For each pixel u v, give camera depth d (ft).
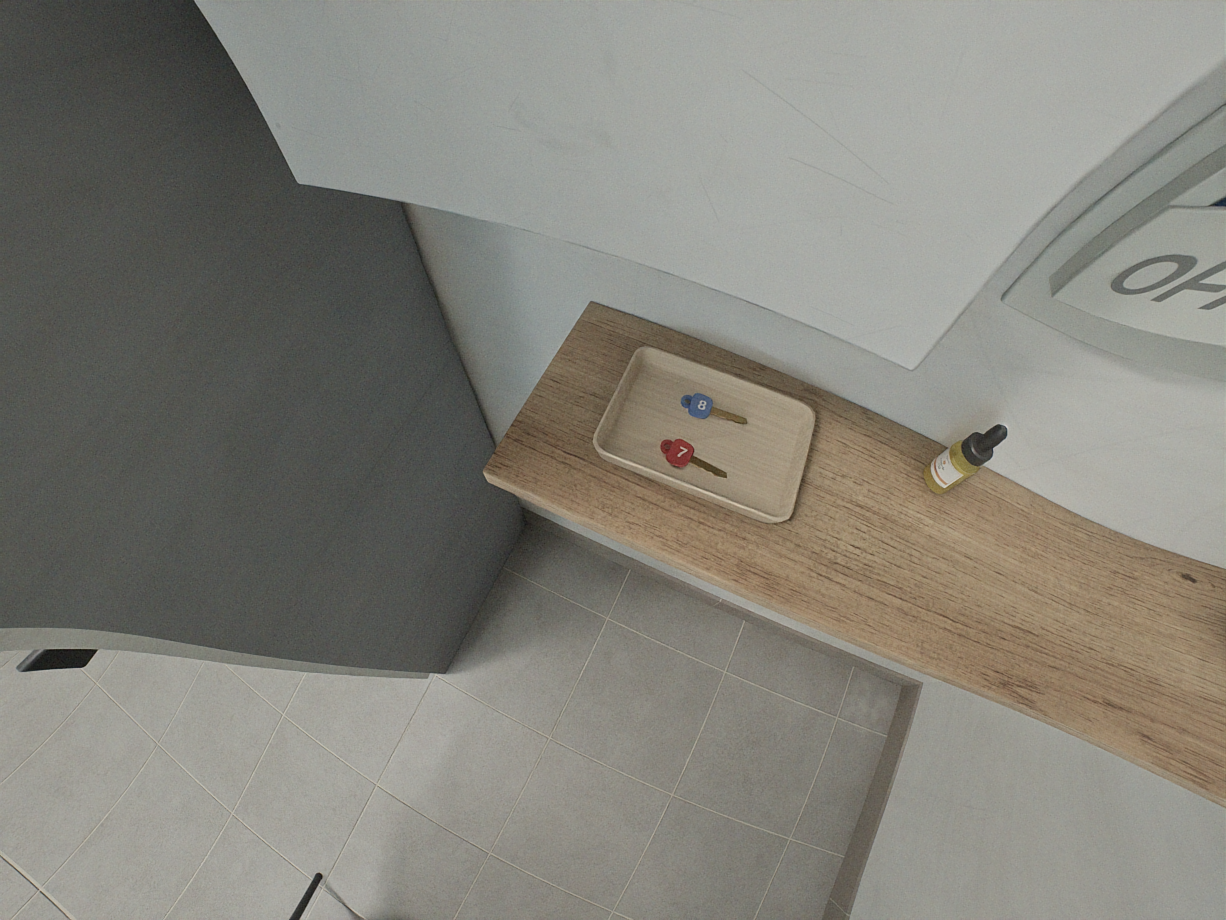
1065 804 1.812
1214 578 1.040
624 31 0.360
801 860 3.061
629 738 3.561
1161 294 0.590
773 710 3.604
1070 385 0.853
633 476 1.219
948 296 0.434
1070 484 1.068
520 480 1.221
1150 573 1.047
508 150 0.543
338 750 3.501
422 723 3.619
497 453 1.254
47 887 3.029
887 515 1.156
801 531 1.147
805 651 3.792
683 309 1.329
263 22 0.479
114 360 0.761
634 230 0.577
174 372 0.908
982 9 0.249
